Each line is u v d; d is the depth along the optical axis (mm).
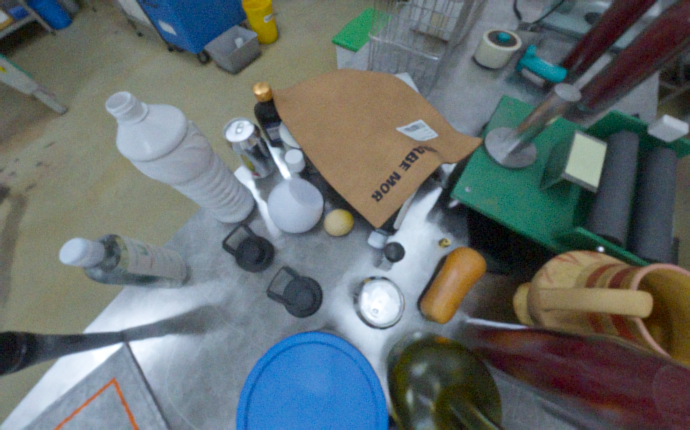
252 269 366
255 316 357
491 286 365
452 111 519
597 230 280
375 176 355
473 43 622
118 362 330
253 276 383
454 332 340
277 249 400
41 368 1068
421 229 407
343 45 1117
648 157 328
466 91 545
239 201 380
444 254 388
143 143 218
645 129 334
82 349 287
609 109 512
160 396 316
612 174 309
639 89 538
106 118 1771
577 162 317
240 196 378
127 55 2114
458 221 411
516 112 416
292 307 334
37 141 1704
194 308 364
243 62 1919
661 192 291
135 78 1962
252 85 1858
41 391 318
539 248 387
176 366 331
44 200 1476
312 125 389
